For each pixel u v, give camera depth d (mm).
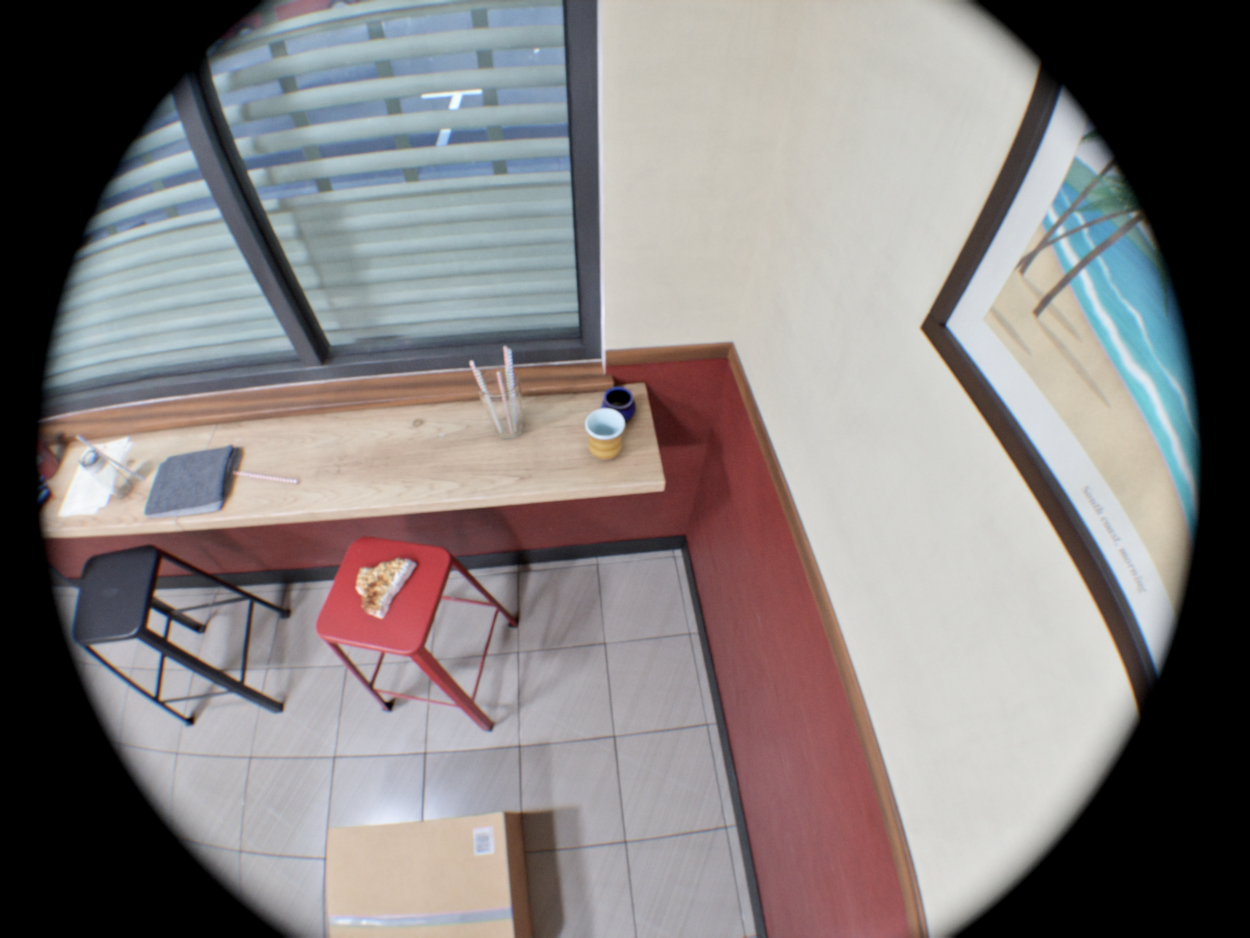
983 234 396
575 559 1936
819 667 835
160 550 1233
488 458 1078
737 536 1248
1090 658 335
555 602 1835
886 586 626
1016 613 415
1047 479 359
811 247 746
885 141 533
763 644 1115
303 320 1058
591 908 1277
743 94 743
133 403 1133
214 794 1386
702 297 1051
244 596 1546
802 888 926
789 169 784
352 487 1028
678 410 1326
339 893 1043
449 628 1769
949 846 493
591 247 991
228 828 1328
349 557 1224
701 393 1284
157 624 1719
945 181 452
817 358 765
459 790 1458
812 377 787
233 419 1119
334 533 1615
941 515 515
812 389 791
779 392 921
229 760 1458
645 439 1116
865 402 645
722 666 1494
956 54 397
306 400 1136
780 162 813
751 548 1149
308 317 1068
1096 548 321
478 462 1071
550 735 1565
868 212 589
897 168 521
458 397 1158
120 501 991
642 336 1116
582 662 1707
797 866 954
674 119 766
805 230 758
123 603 1115
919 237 504
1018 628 413
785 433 909
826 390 746
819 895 843
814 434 797
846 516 718
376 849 1112
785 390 893
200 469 1020
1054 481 357
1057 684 367
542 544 1827
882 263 576
